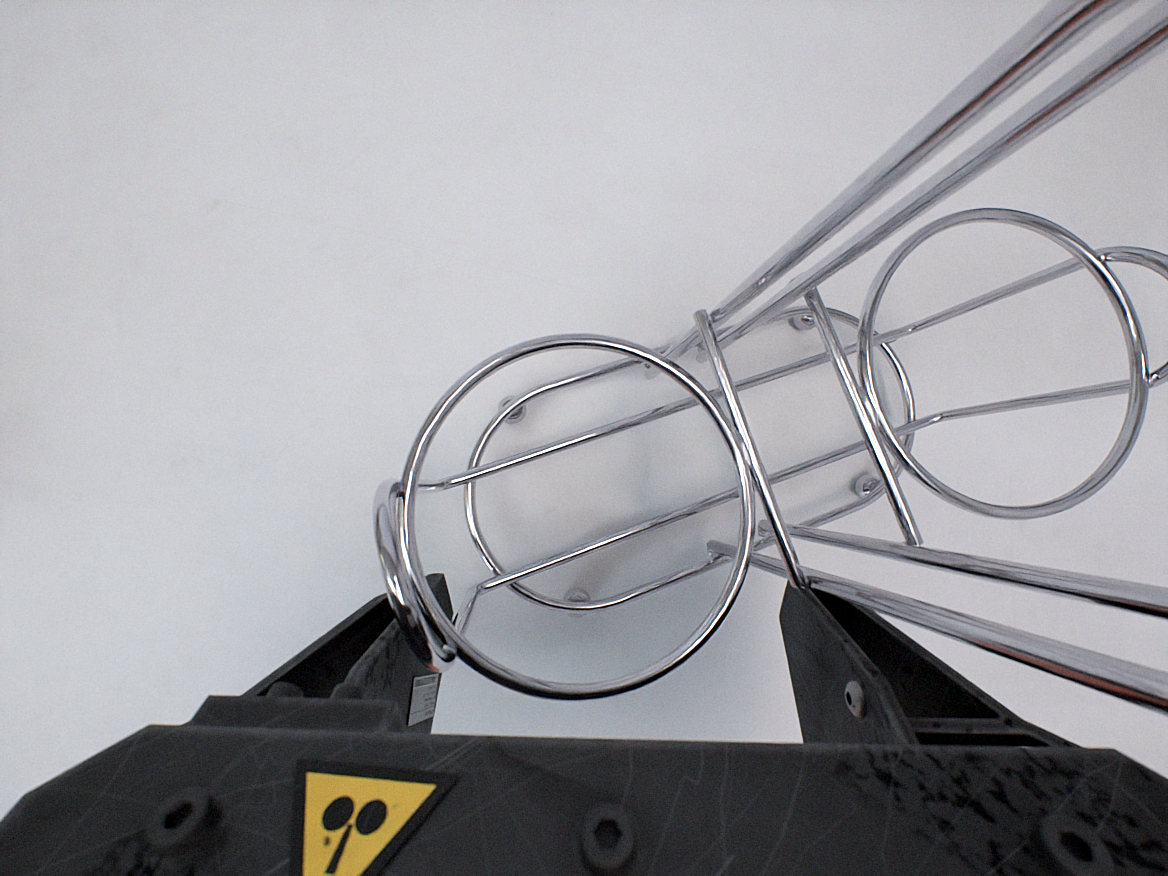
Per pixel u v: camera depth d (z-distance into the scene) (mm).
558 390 172
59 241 154
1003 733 80
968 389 196
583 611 153
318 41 172
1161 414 209
